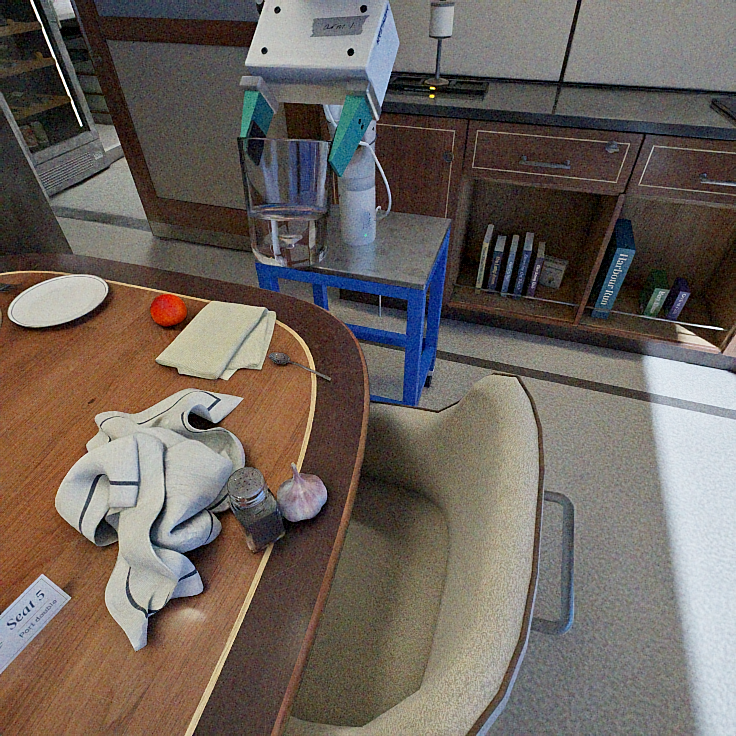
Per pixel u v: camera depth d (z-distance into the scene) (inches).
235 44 71.02
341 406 26.09
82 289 34.48
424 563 30.22
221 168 86.25
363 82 15.09
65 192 120.96
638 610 45.66
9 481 22.73
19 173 61.70
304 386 27.27
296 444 24.19
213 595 18.73
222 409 25.68
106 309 33.05
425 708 14.21
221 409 25.66
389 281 42.96
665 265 74.26
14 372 28.39
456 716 13.72
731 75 57.16
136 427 22.32
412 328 45.77
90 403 26.45
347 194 44.06
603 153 54.50
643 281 77.02
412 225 50.50
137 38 75.12
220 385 27.40
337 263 44.90
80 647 17.41
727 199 53.60
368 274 43.41
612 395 66.64
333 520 21.06
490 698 14.11
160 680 16.62
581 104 55.90
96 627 17.91
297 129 76.61
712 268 72.34
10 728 15.65
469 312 77.87
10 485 22.56
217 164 85.96
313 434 24.66
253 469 18.42
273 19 16.29
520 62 62.96
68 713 15.94
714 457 58.70
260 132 16.85
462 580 21.47
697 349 66.87
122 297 34.12
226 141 82.37
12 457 23.77
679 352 70.67
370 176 43.32
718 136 49.71
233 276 90.66
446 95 59.54
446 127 57.99
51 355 29.50
